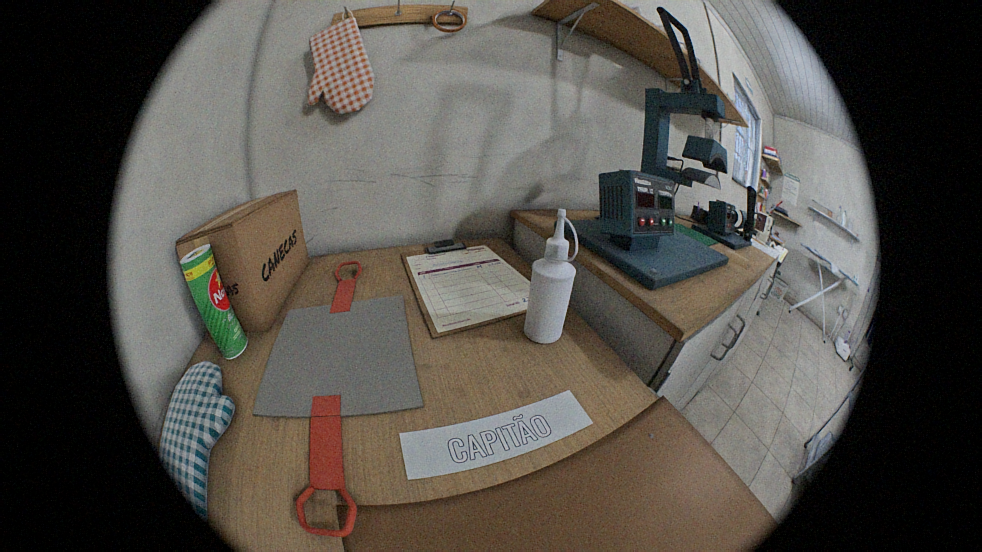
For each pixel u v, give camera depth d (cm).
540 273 30.4
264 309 29.0
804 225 122.2
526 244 69.0
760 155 131.2
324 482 12.4
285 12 20.8
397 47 42.7
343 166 53.0
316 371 24.8
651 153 52.4
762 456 35.4
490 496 14.9
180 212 16.3
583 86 62.3
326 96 39.0
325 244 59.6
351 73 38.4
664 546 6.2
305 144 46.0
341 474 13.9
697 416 77.2
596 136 71.8
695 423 74.0
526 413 23.8
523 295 45.2
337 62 35.4
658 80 67.4
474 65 51.5
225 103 21.9
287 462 12.6
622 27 41.7
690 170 41.4
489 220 73.5
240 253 23.2
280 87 34.8
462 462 18.1
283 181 47.4
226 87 19.5
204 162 21.3
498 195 71.0
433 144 58.8
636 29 39.9
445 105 54.9
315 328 32.2
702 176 37.9
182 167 14.3
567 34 52.0
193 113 12.2
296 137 44.0
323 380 23.9
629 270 36.8
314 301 39.3
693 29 55.3
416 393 25.0
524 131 64.6
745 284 35.0
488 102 57.8
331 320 34.7
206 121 17.6
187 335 16.8
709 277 37.6
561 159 71.9
